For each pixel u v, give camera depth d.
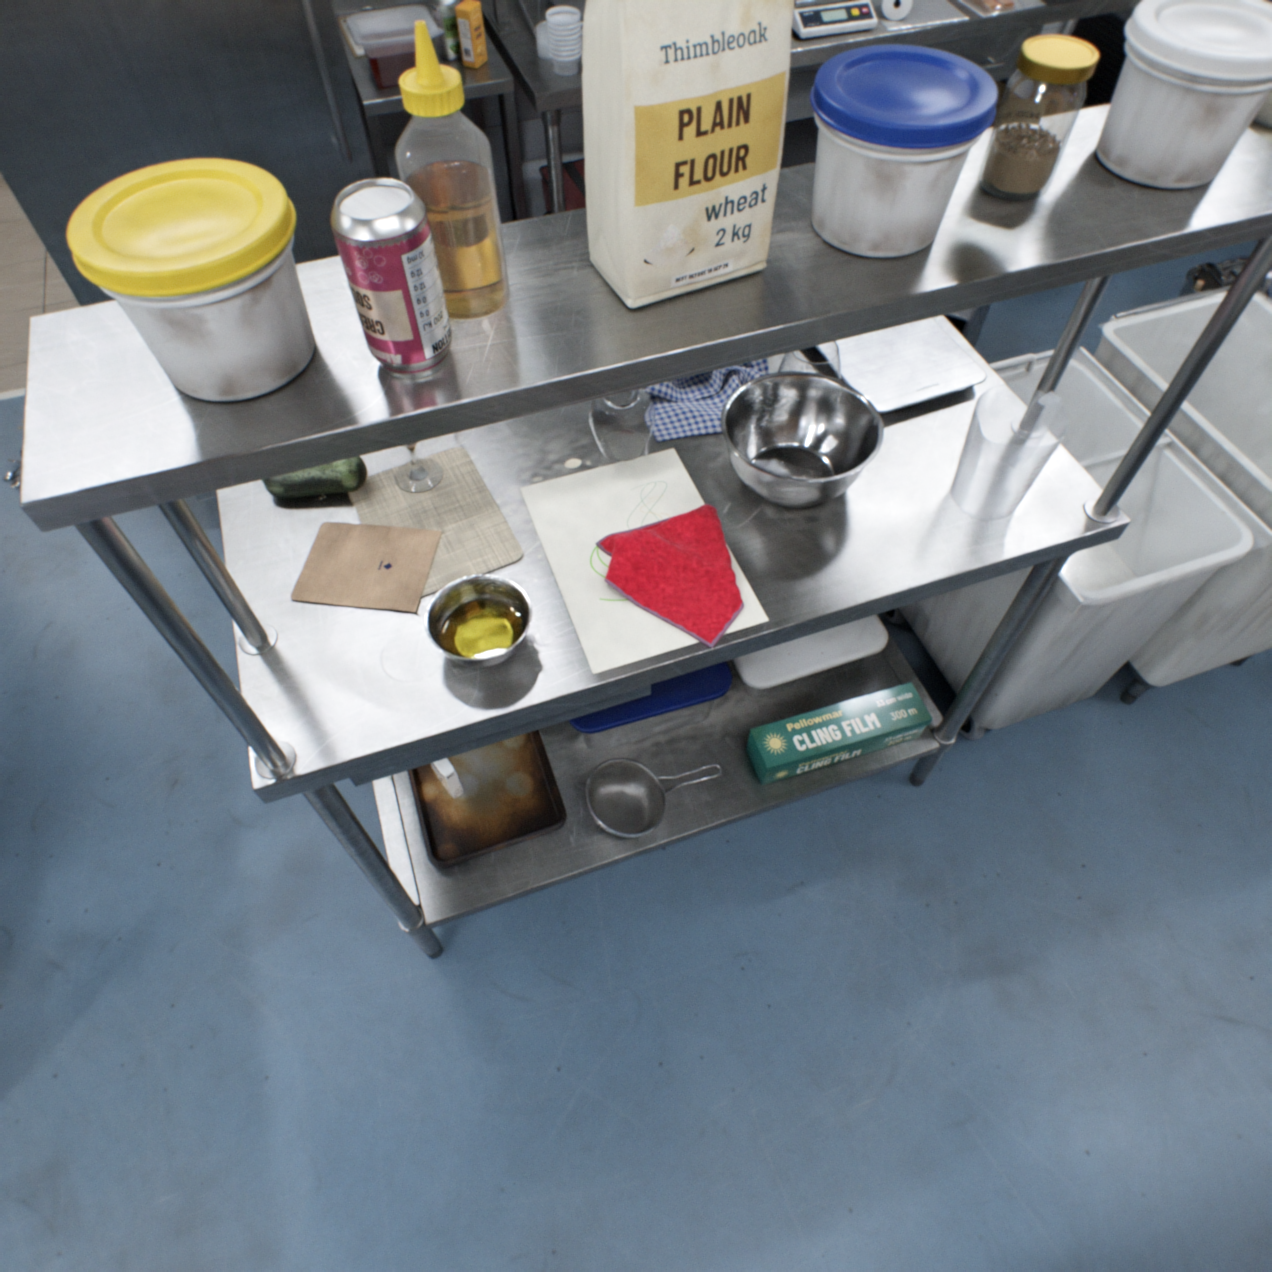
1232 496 1.541
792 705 1.827
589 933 1.779
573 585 1.147
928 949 1.759
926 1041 1.662
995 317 2.928
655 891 1.828
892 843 1.885
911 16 2.152
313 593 1.136
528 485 1.252
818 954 1.754
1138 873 1.846
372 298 0.618
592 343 0.707
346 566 1.165
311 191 1.790
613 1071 1.635
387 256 0.591
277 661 1.083
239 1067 1.641
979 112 0.677
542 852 1.648
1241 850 1.873
